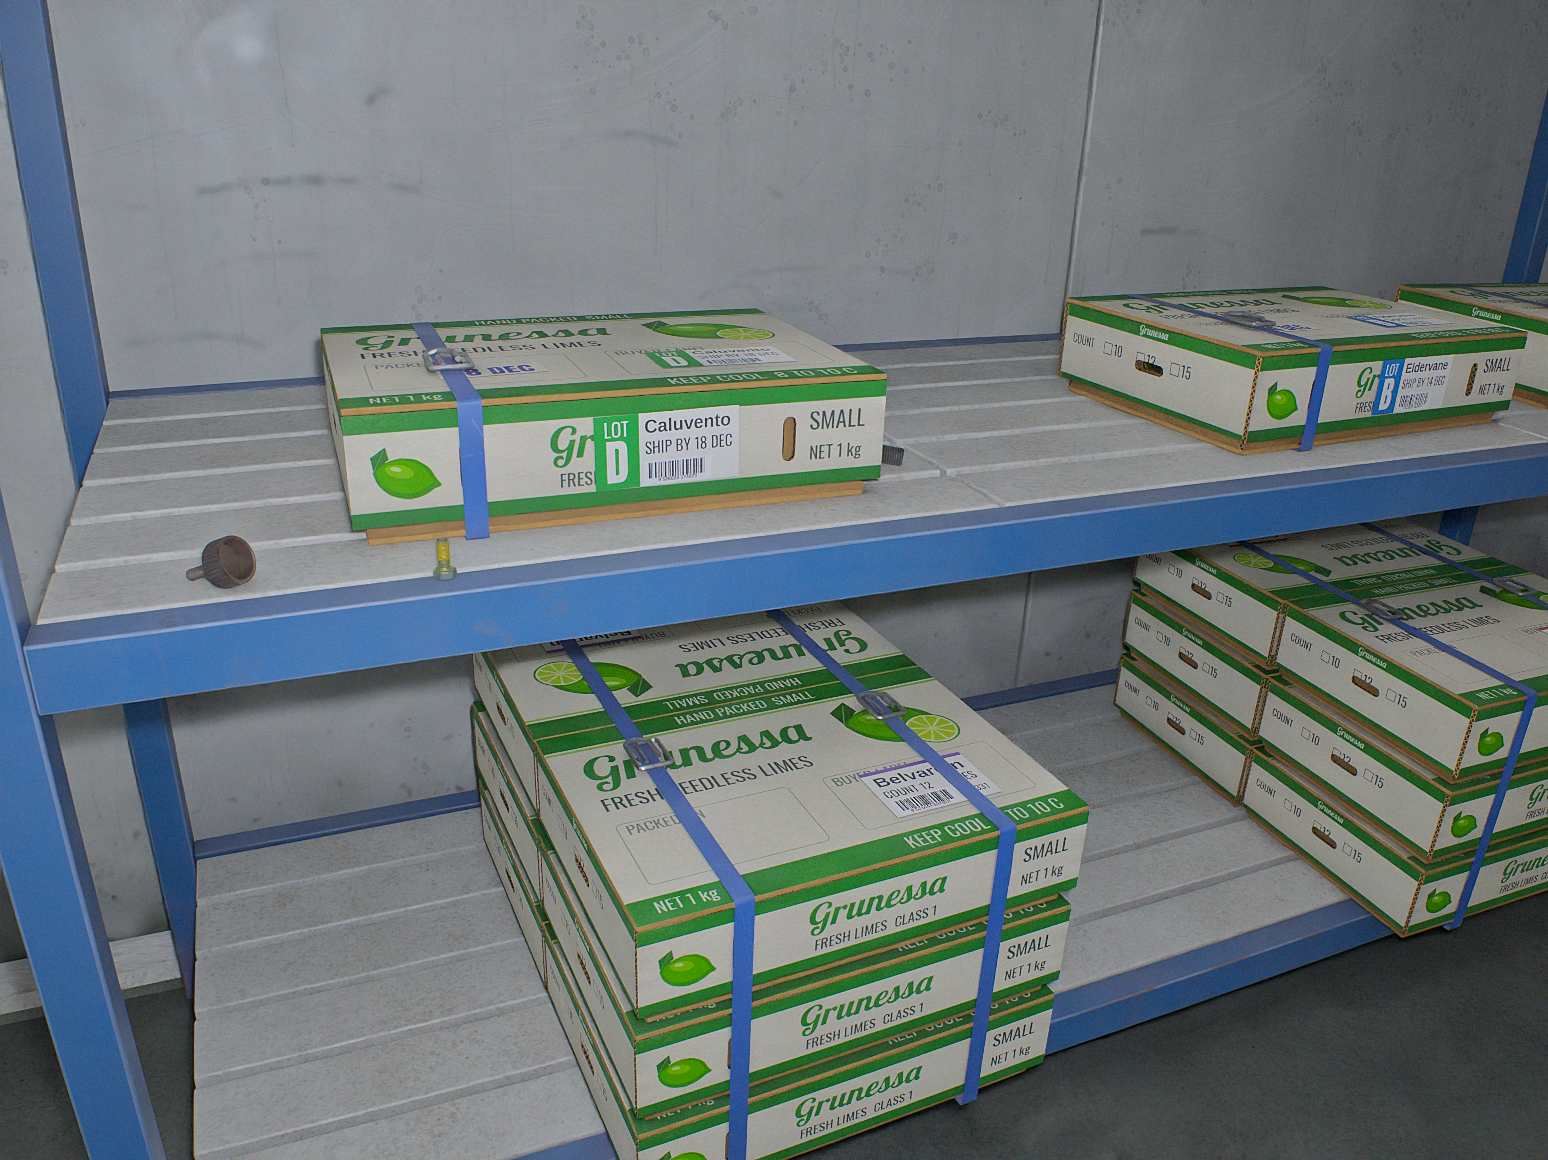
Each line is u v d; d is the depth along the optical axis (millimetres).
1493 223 1421
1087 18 1103
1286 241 1301
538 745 766
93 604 524
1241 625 1078
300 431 780
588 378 630
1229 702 1105
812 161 1052
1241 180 1245
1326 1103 989
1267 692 1058
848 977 689
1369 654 947
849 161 1065
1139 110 1163
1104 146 1163
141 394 855
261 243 901
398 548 597
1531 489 850
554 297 1008
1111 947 935
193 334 906
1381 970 1145
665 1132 673
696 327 763
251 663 526
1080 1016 870
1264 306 929
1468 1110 982
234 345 921
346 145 899
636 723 796
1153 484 737
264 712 1044
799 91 1023
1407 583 1072
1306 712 1016
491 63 918
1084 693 1327
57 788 515
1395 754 934
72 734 983
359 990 862
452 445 588
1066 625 1387
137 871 1052
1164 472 761
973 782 742
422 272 957
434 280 963
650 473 633
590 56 945
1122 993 888
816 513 666
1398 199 1344
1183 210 1230
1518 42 1328
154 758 949
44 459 897
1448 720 882
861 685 854
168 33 824
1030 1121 967
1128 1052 1040
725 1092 692
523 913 892
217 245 890
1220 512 729
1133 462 778
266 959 887
